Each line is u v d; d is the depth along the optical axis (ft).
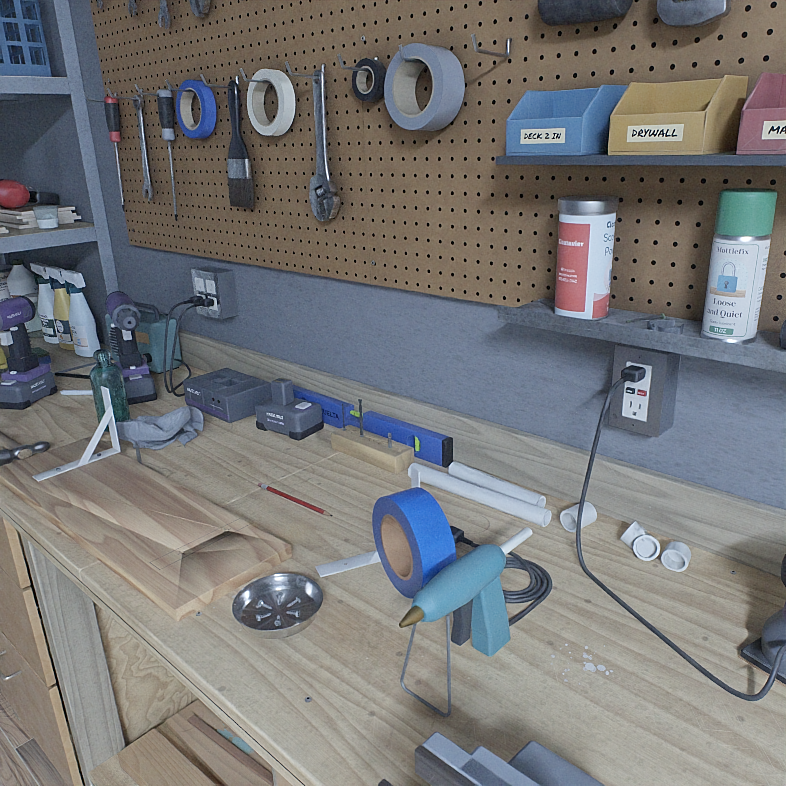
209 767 4.833
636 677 2.460
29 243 6.031
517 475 3.806
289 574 2.947
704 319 2.624
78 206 6.810
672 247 2.866
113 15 5.272
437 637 2.690
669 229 2.854
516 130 2.763
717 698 2.358
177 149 5.182
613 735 2.231
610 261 2.877
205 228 5.219
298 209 4.423
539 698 2.386
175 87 4.977
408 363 4.247
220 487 3.908
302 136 4.209
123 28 5.228
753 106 2.240
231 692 2.461
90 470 4.027
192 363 5.971
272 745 2.255
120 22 5.233
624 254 3.016
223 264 5.340
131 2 4.920
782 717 2.274
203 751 4.938
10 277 7.637
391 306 4.211
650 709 2.324
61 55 6.191
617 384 2.893
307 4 3.881
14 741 5.988
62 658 4.552
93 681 4.758
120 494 3.740
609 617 2.764
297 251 4.547
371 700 2.404
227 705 2.423
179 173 5.254
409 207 3.782
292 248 4.574
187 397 5.056
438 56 3.185
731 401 2.960
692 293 2.862
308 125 4.146
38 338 7.557
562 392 3.536
